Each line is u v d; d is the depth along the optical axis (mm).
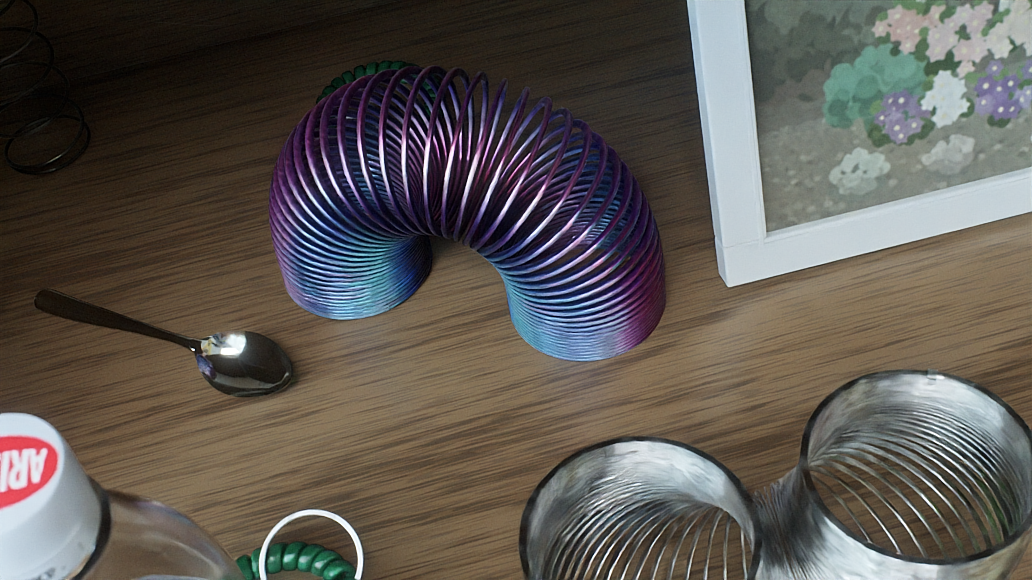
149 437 564
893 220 577
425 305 595
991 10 544
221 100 702
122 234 645
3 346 606
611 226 526
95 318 604
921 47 546
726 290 583
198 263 627
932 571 387
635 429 541
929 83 554
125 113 704
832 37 537
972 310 561
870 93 552
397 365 575
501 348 575
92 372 591
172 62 727
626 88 674
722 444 532
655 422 542
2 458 284
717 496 425
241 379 578
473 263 609
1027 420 524
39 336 608
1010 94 564
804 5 529
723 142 545
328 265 567
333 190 621
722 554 500
